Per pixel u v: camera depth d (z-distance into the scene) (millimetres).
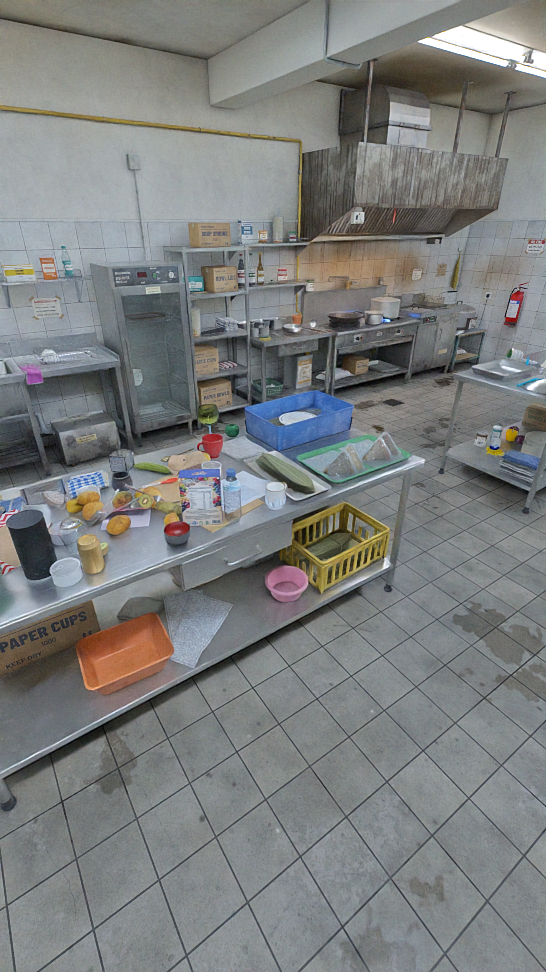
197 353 4226
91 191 3547
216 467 1926
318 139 4400
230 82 3463
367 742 1769
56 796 1608
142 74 3424
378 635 2228
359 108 4243
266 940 1285
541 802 1586
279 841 1488
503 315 6039
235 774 1668
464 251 6220
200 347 4358
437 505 3257
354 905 1349
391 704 1908
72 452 3737
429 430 4444
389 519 3104
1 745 1566
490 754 1729
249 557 1627
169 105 3601
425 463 3830
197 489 1547
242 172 4127
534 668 2061
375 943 1279
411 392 5453
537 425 3936
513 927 1308
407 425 4557
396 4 2268
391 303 5151
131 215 3770
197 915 1331
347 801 1589
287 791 1618
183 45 3325
